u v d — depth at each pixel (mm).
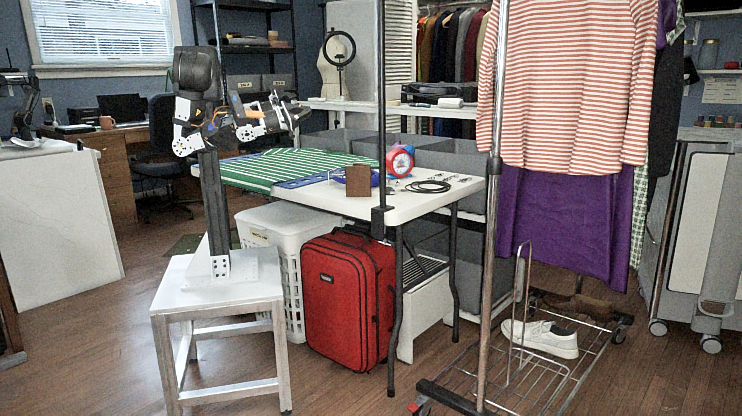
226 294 1526
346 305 1719
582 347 2021
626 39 1314
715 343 1935
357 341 1735
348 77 5277
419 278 1767
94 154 2625
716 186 1761
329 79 4816
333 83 4811
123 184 3605
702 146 1828
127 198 3647
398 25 3836
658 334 2082
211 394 1565
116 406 1718
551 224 1720
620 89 1355
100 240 2665
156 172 3589
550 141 1526
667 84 1542
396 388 1787
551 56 1462
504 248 1854
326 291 1768
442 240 2484
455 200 1709
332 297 1755
